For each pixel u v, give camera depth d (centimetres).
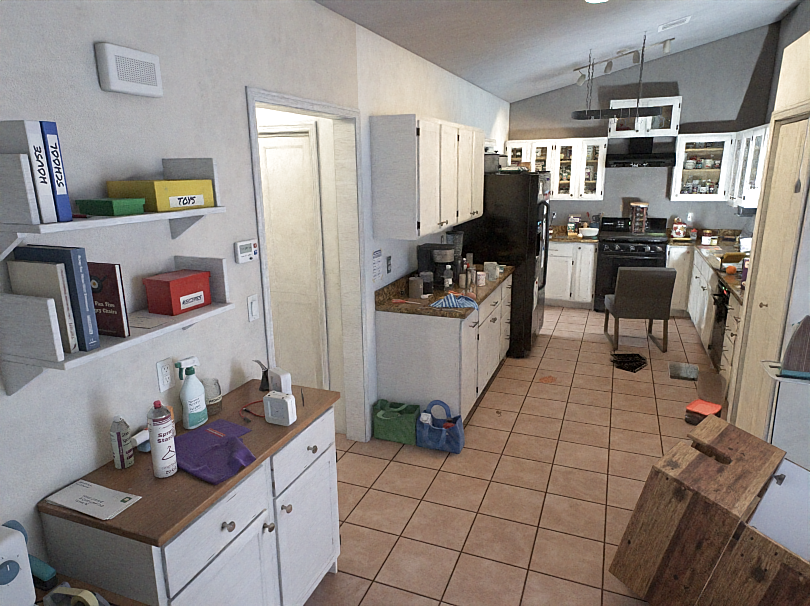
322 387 378.6
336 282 352.0
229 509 167.4
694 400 398.2
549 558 257.2
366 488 313.8
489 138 629.5
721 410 408.0
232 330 228.3
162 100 185.5
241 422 201.6
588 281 677.2
